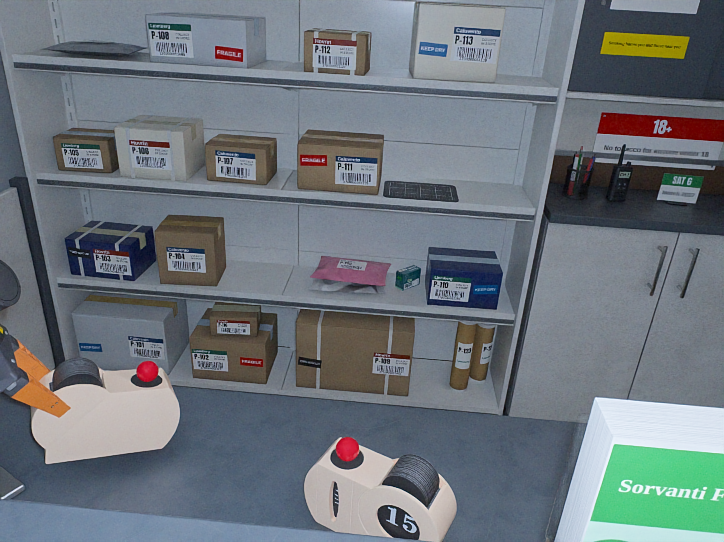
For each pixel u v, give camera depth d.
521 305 1.941
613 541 0.312
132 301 2.215
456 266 1.978
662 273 1.858
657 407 0.305
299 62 1.912
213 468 0.849
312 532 0.480
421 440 0.923
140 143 1.846
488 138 1.987
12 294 0.651
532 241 1.840
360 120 1.994
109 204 2.202
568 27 1.611
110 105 2.037
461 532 0.770
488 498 0.824
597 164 2.040
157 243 1.989
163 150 1.850
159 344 2.146
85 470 0.834
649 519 0.303
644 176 2.045
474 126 1.973
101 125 2.071
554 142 1.701
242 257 2.257
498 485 0.847
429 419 0.969
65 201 2.081
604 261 1.856
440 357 2.386
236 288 2.058
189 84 1.985
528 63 1.874
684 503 0.297
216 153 1.864
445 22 1.624
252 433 0.918
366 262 2.123
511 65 1.881
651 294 1.846
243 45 1.685
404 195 1.866
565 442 0.935
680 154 2.002
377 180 1.838
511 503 0.818
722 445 0.281
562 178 2.071
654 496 0.296
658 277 1.819
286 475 0.844
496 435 0.942
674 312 1.915
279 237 2.208
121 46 1.794
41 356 2.029
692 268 1.797
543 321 1.966
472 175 2.047
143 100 2.021
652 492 0.295
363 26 1.864
